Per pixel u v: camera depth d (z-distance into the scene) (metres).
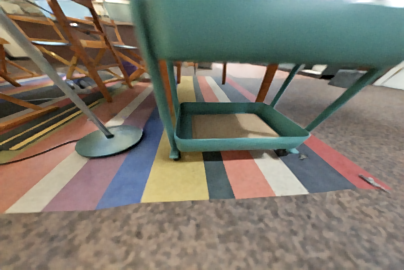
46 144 0.501
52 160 0.433
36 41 1.154
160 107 0.255
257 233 0.277
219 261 0.238
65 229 0.272
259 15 0.130
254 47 0.153
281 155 0.470
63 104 0.850
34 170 0.396
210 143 0.324
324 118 0.320
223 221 0.295
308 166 0.449
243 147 0.354
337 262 0.242
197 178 0.391
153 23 0.134
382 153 0.526
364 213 0.320
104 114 0.744
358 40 0.155
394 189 0.382
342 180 0.403
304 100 1.109
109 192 0.344
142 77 1.752
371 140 0.606
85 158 0.446
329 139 0.601
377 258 0.249
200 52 0.154
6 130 0.573
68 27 0.610
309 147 0.543
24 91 1.056
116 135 0.529
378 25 0.144
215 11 0.125
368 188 0.382
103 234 0.266
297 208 0.325
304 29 0.142
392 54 0.172
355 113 0.892
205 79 1.785
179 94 1.133
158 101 0.243
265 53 0.160
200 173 0.408
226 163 0.448
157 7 0.122
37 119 0.667
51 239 0.257
